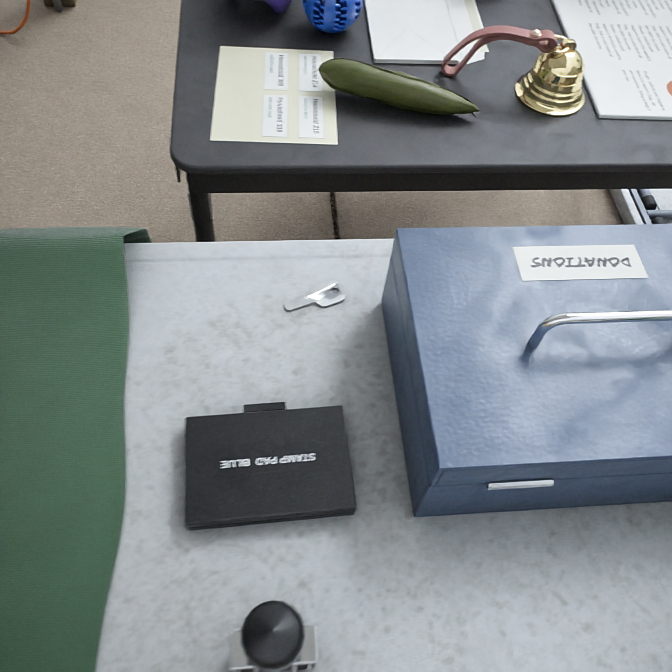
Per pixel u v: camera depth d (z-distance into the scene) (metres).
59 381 0.478
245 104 0.709
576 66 0.708
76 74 1.814
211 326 0.516
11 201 1.546
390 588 0.418
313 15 0.759
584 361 0.416
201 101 0.707
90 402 0.472
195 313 0.522
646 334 0.431
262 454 0.444
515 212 1.642
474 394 0.398
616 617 0.418
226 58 0.750
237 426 0.454
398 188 0.706
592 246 0.470
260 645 0.297
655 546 0.444
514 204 1.657
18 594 0.399
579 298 0.444
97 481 0.441
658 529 0.451
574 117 0.737
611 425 0.393
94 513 0.429
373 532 0.436
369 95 0.707
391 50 0.772
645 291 0.451
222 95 0.714
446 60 0.746
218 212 1.573
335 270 0.555
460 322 0.426
